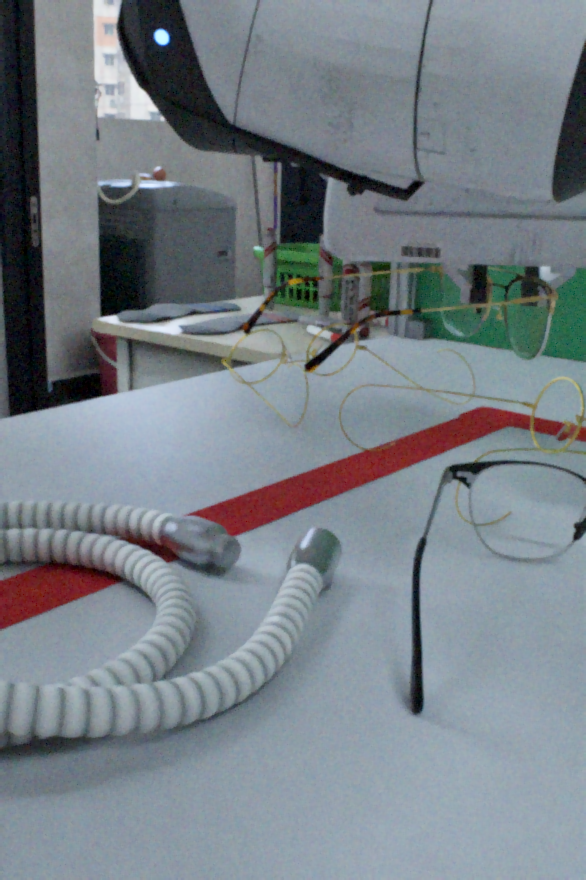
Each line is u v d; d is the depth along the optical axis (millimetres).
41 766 266
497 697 307
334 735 285
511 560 414
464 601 375
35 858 230
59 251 3877
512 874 229
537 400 588
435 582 391
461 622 357
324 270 1339
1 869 226
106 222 4232
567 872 230
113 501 472
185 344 1229
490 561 413
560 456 565
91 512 421
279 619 324
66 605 362
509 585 390
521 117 280
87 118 3848
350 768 269
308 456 552
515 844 240
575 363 834
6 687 258
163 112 326
